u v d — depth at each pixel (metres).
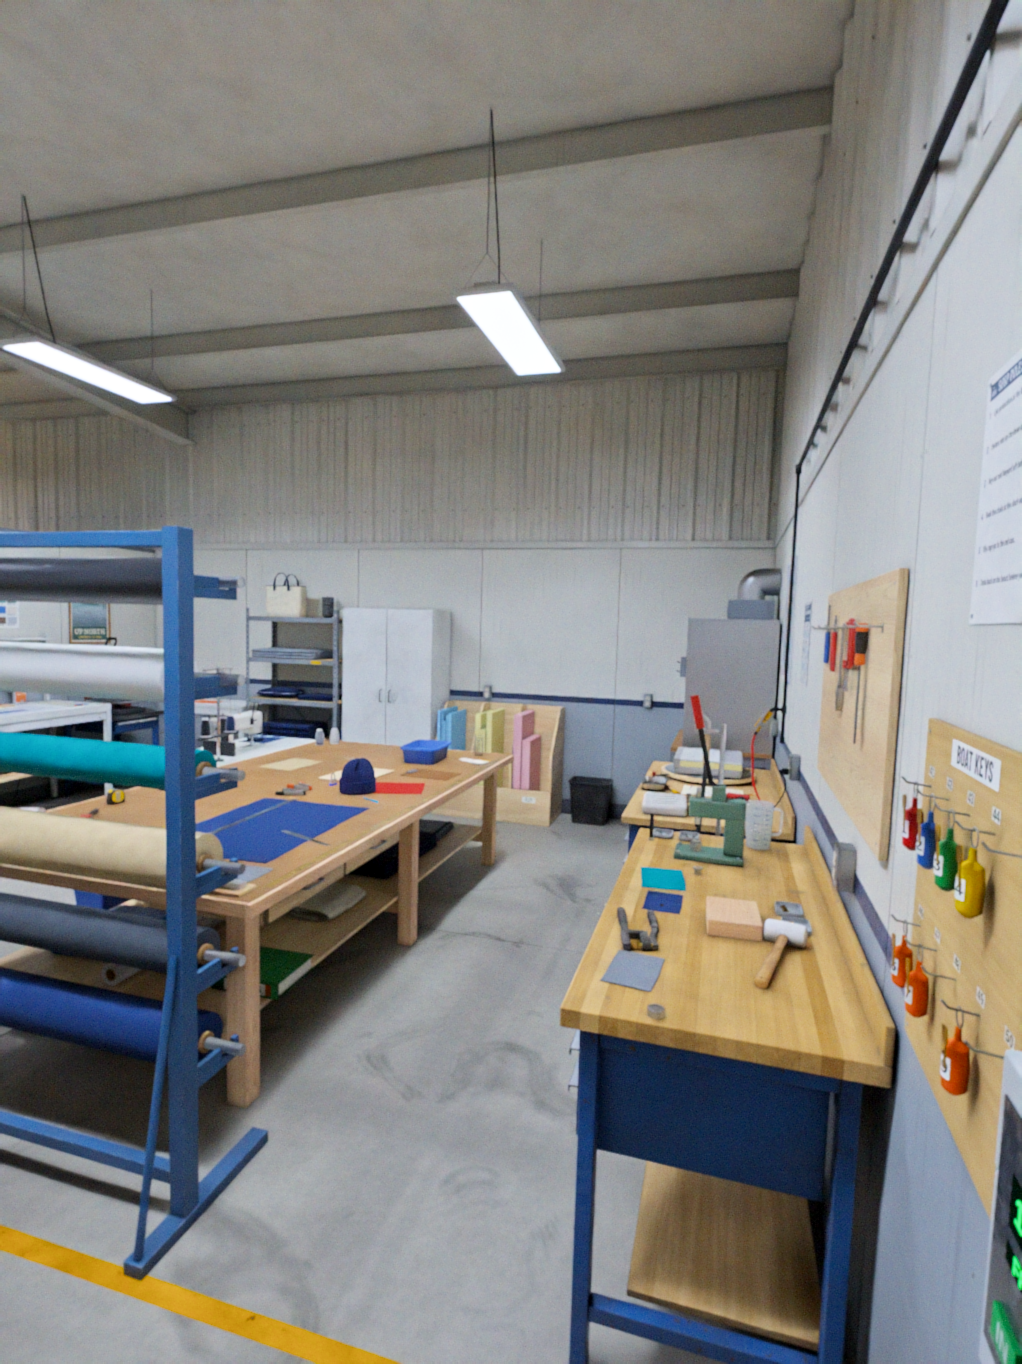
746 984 1.681
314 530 7.223
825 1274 1.503
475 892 4.655
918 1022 1.202
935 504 1.327
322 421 7.139
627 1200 2.176
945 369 1.309
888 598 1.572
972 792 1.003
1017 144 1.011
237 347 6.088
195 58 3.320
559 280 5.029
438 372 6.694
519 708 6.539
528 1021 3.149
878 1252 1.448
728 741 4.987
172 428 7.363
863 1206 1.599
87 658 2.151
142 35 3.223
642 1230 1.827
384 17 3.061
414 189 3.937
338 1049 2.902
